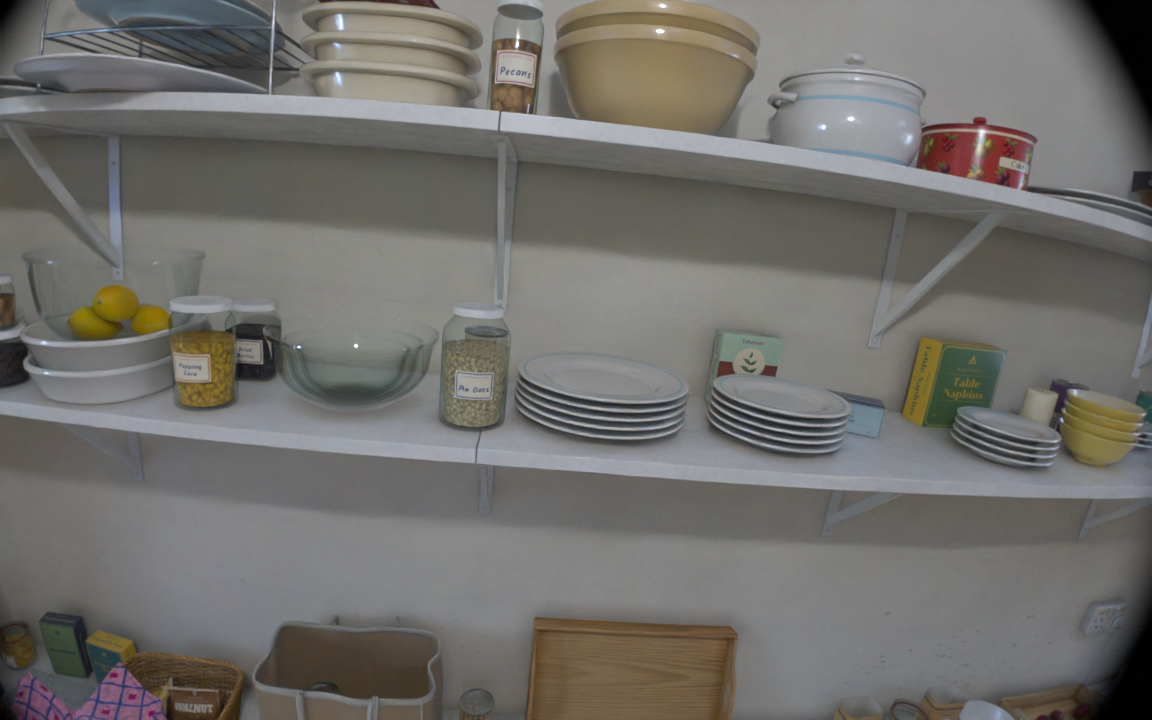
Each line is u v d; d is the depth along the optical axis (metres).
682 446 0.827
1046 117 0.972
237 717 1.130
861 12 0.923
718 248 1.026
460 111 0.637
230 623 1.209
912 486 0.780
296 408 0.820
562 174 0.986
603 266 1.029
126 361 0.751
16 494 1.117
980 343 1.057
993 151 0.742
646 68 0.672
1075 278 1.058
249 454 1.104
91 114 0.658
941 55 0.943
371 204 0.989
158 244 0.993
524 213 1.001
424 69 0.693
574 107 0.776
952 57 0.944
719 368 1.008
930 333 1.079
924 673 1.310
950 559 1.221
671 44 0.653
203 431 0.727
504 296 1.034
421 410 0.865
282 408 0.814
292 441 0.734
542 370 0.889
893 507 1.178
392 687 1.215
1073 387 1.022
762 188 1.001
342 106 0.631
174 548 1.157
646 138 0.651
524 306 1.044
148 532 1.146
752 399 0.888
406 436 0.762
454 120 0.639
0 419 1.071
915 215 1.019
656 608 1.223
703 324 1.062
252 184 0.973
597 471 0.758
